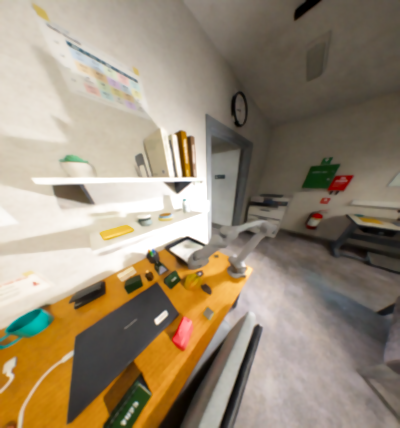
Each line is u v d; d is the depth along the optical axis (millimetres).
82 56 377
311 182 1703
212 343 525
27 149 360
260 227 543
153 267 730
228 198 1989
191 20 565
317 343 753
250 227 487
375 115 1233
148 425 256
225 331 570
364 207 1542
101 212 553
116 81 449
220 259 786
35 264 452
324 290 1104
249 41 678
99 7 371
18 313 462
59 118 384
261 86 1010
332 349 725
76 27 353
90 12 362
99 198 530
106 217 575
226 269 697
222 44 689
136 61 472
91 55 389
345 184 1545
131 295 553
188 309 485
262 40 675
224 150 2542
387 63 835
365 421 509
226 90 876
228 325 597
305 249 1744
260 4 536
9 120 326
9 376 324
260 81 958
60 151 407
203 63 678
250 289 1135
